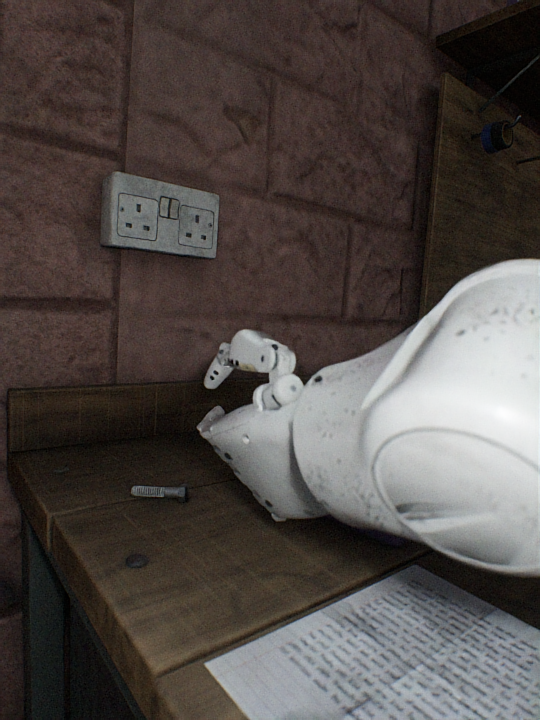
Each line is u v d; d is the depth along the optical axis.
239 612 0.276
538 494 0.121
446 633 0.267
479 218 1.027
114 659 0.269
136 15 0.578
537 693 0.225
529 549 0.135
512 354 0.137
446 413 0.126
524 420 0.117
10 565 0.569
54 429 0.542
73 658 0.534
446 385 0.129
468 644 0.259
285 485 0.261
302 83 0.748
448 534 0.152
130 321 0.625
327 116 0.787
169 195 0.585
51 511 0.385
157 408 0.620
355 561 0.343
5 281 0.522
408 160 0.927
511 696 0.222
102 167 0.575
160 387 0.619
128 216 0.556
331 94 0.788
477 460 0.127
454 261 0.986
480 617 0.284
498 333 0.146
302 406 0.210
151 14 0.588
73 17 0.527
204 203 0.616
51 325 0.560
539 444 0.115
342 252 0.845
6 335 0.529
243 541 0.361
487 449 0.123
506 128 0.910
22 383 0.544
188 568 0.318
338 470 0.177
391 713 0.209
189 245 0.610
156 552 0.335
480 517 0.139
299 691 0.219
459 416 0.124
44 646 0.543
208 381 0.321
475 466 0.128
